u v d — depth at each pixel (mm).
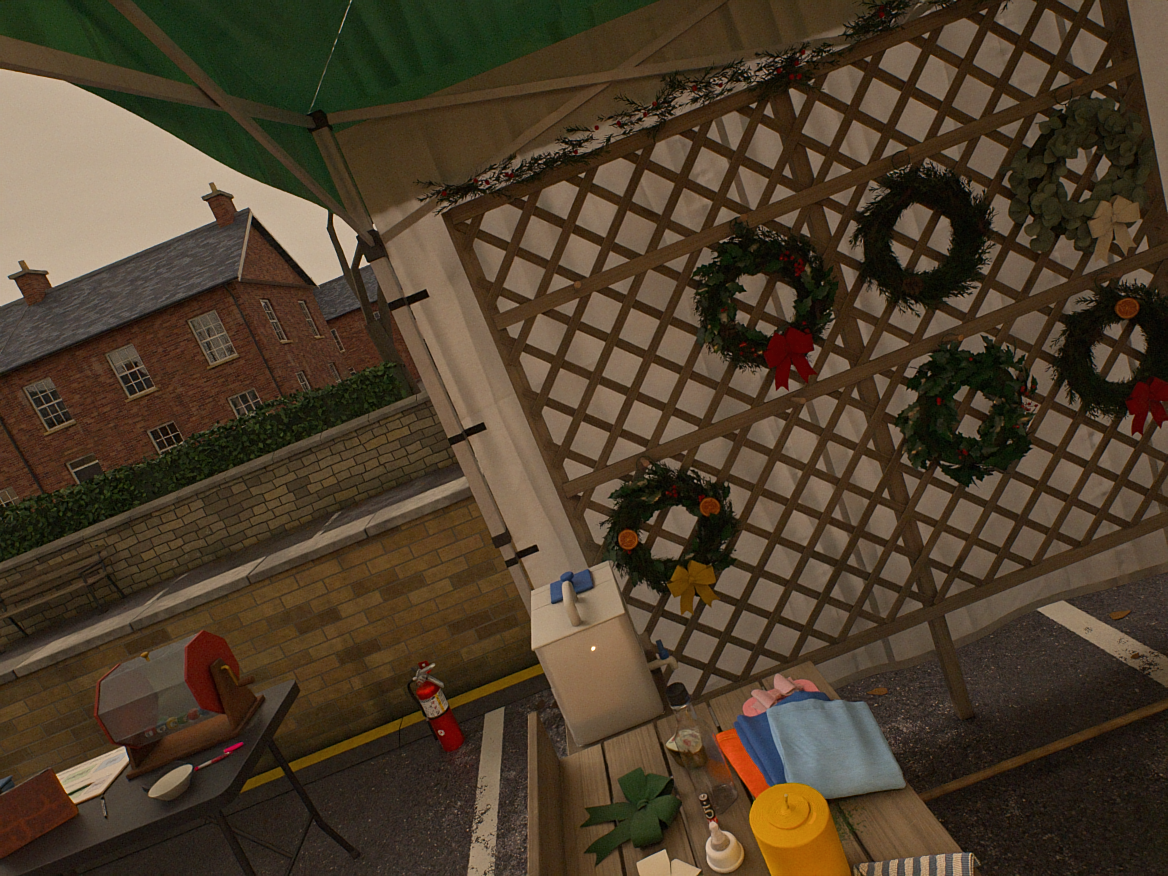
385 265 1789
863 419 2002
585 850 1020
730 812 984
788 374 1733
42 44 680
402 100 1764
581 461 1842
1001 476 2086
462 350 1898
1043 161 1685
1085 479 1943
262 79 1452
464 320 1881
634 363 1938
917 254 1785
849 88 1826
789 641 2151
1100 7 1819
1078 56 1838
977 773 1849
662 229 1730
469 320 1883
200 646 2239
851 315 1813
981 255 1747
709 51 1776
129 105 809
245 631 3273
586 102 1780
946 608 1992
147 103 865
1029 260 1943
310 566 3231
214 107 1035
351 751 3236
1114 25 1719
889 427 2021
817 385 1834
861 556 2089
